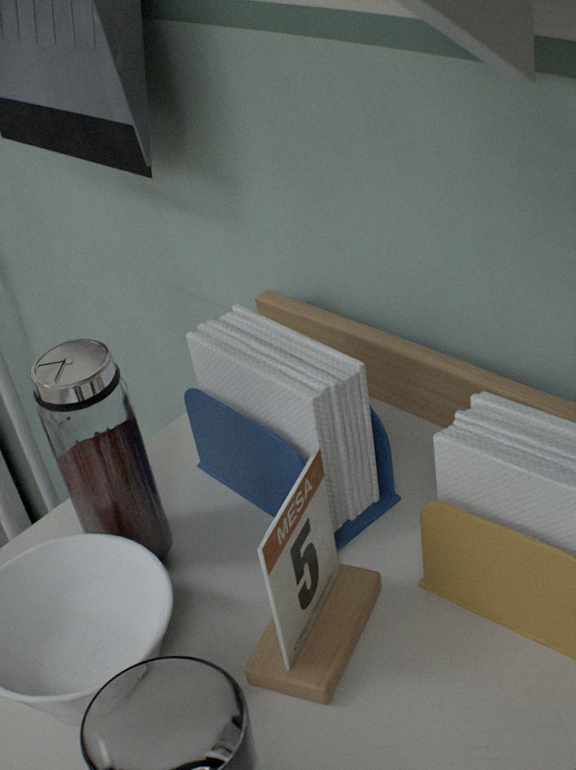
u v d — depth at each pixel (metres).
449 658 0.590
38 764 0.567
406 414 0.785
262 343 0.674
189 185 0.891
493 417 0.577
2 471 1.658
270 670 0.581
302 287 0.858
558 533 0.541
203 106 0.815
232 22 0.733
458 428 0.572
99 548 0.638
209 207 0.888
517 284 0.683
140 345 1.128
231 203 0.862
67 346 0.618
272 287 0.889
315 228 0.802
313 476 0.569
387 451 0.682
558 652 0.580
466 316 0.736
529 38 0.532
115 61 0.748
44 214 1.119
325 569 0.611
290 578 0.558
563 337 0.679
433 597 0.631
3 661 0.601
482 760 0.530
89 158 0.871
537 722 0.543
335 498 0.670
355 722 0.564
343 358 0.639
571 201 0.611
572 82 0.562
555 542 0.547
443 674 0.582
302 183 0.783
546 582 0.552
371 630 0.617
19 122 0.925
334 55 0.682
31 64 0.874
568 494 0.518
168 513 0.732
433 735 0.548
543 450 0.545
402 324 0.793
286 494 0.679
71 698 0.534
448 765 0.531
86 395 0.589
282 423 0.654
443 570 0.612
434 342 0.778
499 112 0.612
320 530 0.593
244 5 0.714
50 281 1.203
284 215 0.821
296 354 0.657
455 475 0.572
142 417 1.229
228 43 0.750
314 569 0.593
